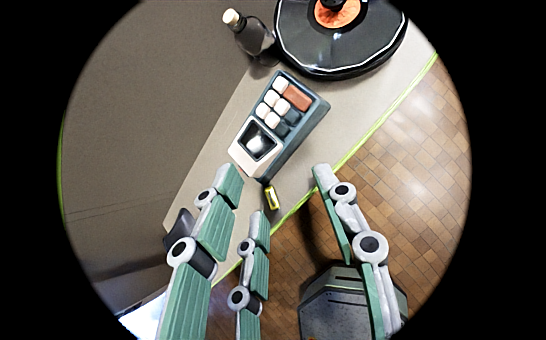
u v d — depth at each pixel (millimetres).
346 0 156
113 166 232
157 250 551
